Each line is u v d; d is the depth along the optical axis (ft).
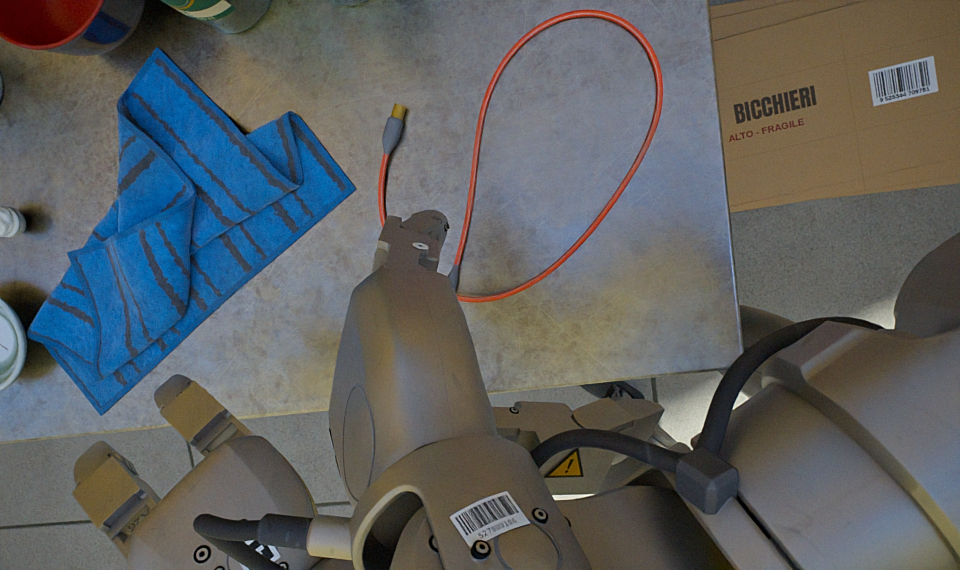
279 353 1.534
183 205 1.426
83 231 1.582
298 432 4.635
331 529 0.507
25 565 5.242
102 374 1.564
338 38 1.404
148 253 1.453
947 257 0.523
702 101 1.292
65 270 1.606
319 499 4.680
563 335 1.407
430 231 0.887
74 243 1.591
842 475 0.405
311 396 1.535
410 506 0.541
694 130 1.302
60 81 1.536
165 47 1.477
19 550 5.232
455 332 0.605
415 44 1.376
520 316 1.418
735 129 3.769
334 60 1.412
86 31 1.276
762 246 3.907
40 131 1.564
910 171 3.662
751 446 0.449
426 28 1.368
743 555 0.409
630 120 1.321
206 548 0.887
